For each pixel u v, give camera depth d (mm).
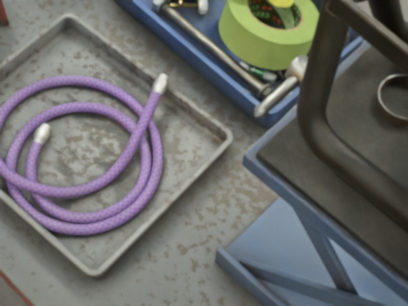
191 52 962
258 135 946
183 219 885
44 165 913
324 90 568
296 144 612
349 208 584
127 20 1034
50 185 899
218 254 827
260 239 868
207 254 863
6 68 961
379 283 845
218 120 956
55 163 914
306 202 594
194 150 929
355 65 654
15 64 972
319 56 551
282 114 943
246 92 919
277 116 933
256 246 864
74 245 861
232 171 919
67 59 994
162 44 1015
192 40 1016
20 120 944
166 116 953
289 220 881
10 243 863
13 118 945
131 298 834
